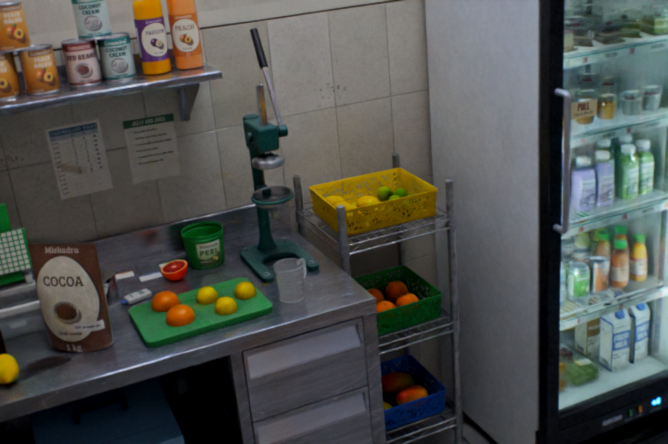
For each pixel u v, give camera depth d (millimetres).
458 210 2668
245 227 2556
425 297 2670
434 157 2738
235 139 2496
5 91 2043
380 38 2596
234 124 2481
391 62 2637
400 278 2789
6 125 2217
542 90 2130
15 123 2225
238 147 2508
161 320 2047
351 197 2619
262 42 2442
